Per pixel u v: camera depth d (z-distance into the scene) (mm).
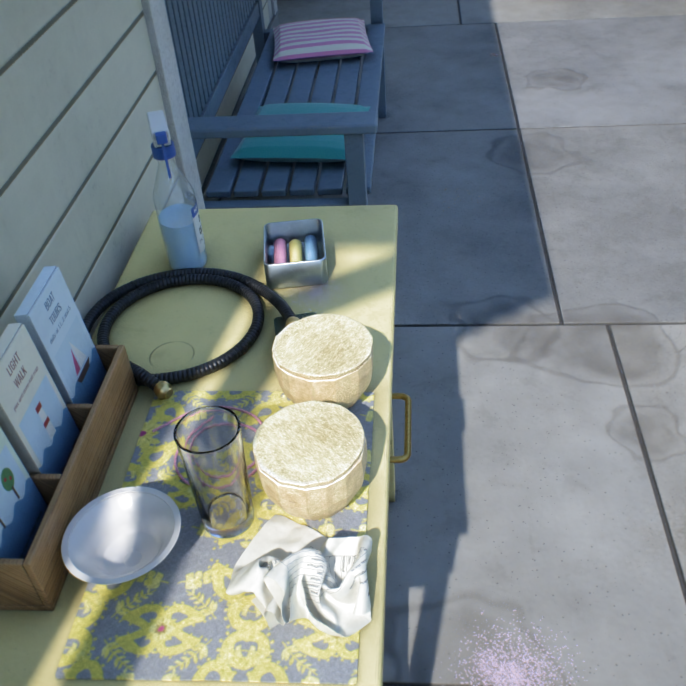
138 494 932
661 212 2913
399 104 3780
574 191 3066
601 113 3569
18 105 1096
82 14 1307
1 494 851
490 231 2889
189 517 961
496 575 1801
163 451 1047
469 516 1930
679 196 2990
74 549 884
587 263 2699
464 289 2631
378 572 890
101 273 1377
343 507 916
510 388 2260
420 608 1750
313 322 1074
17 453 907
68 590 898
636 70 3908
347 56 3093
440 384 2291
